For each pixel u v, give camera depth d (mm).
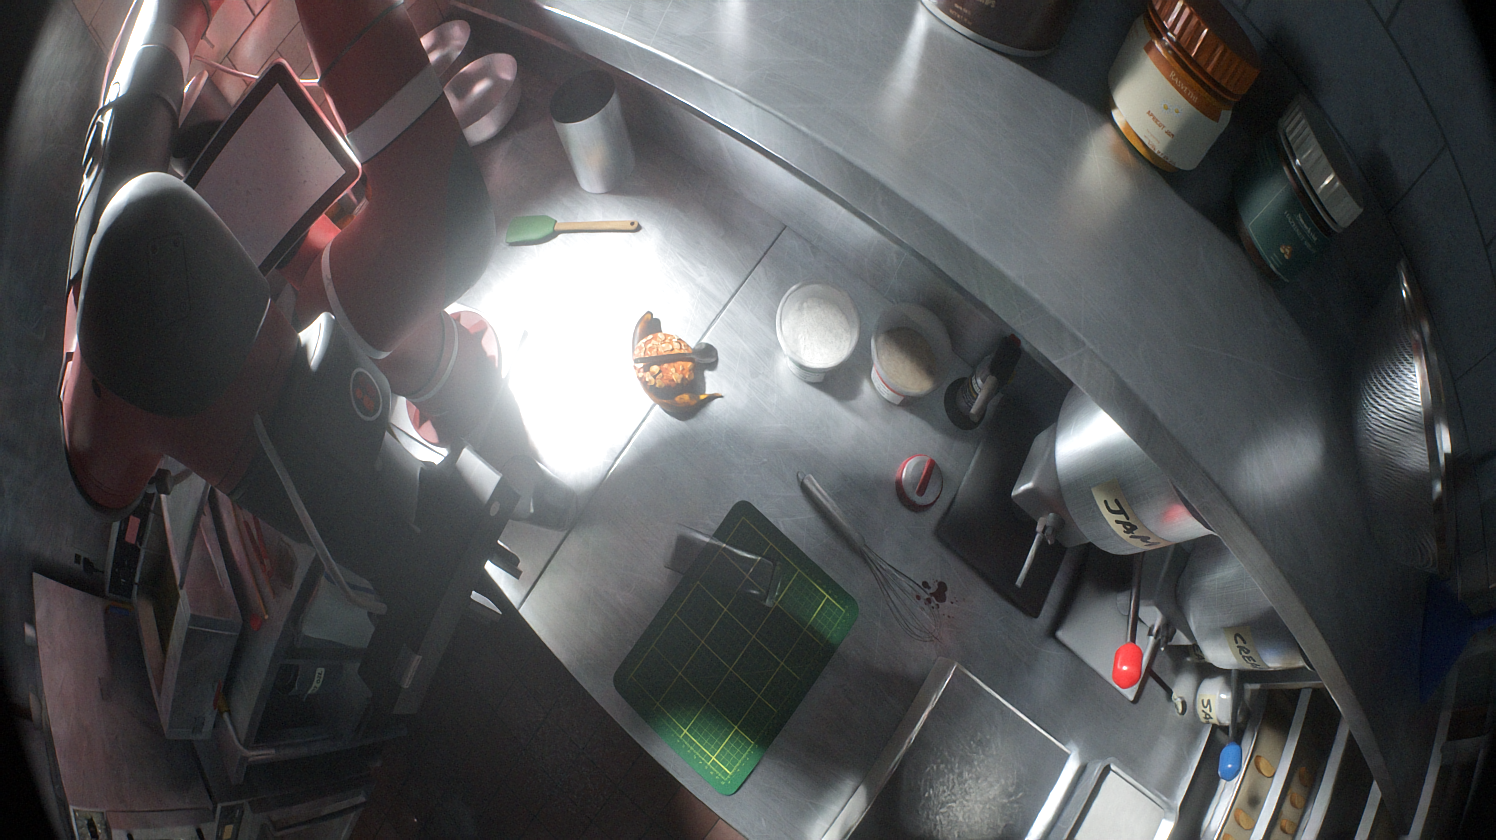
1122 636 583
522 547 676
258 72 576
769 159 708
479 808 1291
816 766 584
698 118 741
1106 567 615
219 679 538
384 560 215
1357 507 136
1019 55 218
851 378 735
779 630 636
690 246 808
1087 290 177
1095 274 179
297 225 353
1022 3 187
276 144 279
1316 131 109
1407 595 106
